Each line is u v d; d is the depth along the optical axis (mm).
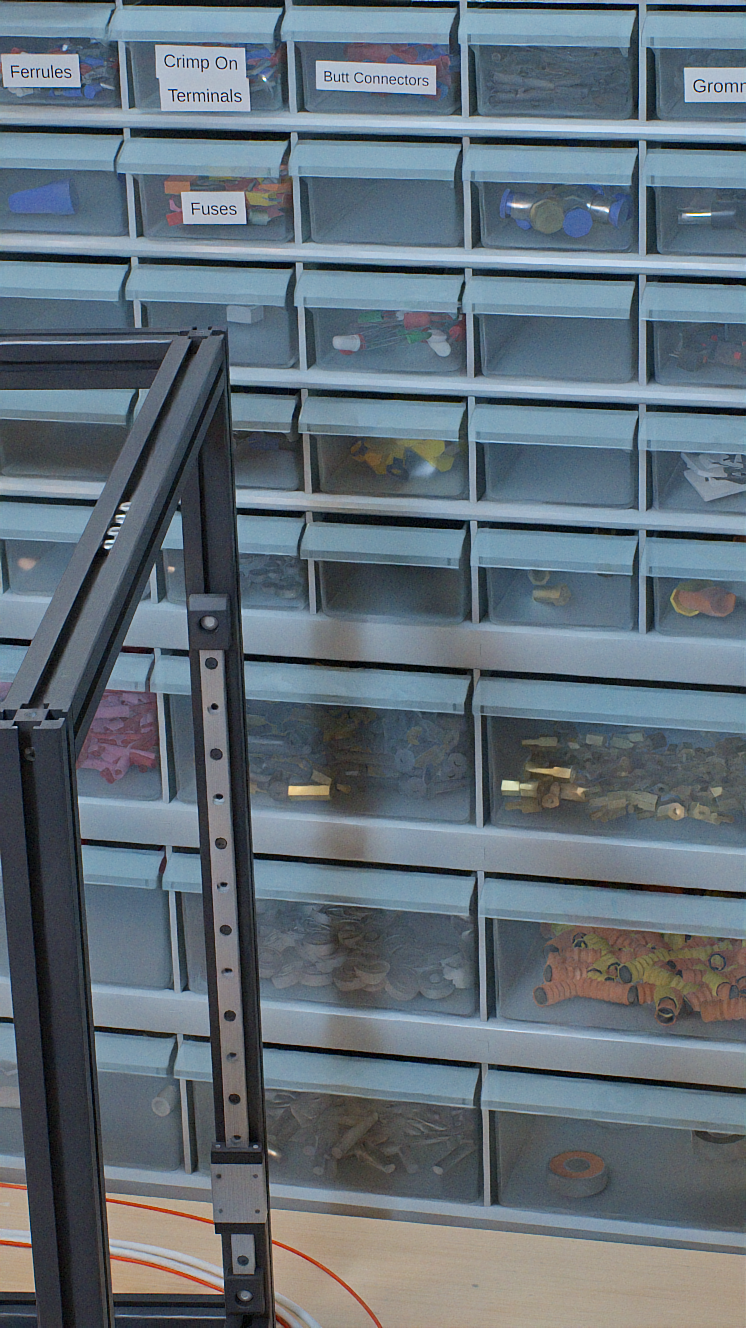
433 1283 1108
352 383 1047
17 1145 1203
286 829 1113
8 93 1065
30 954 688
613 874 1088
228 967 1012
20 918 685
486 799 1100
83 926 696
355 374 1048
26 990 691
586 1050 1115
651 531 1054
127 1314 1069
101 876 1246
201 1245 1135
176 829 1124
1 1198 1169
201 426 894
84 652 708
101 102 1047
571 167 1058
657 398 1023
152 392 893
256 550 1128
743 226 1018
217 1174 1038
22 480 1092
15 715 675
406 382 1042
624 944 1150
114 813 1128
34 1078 699
